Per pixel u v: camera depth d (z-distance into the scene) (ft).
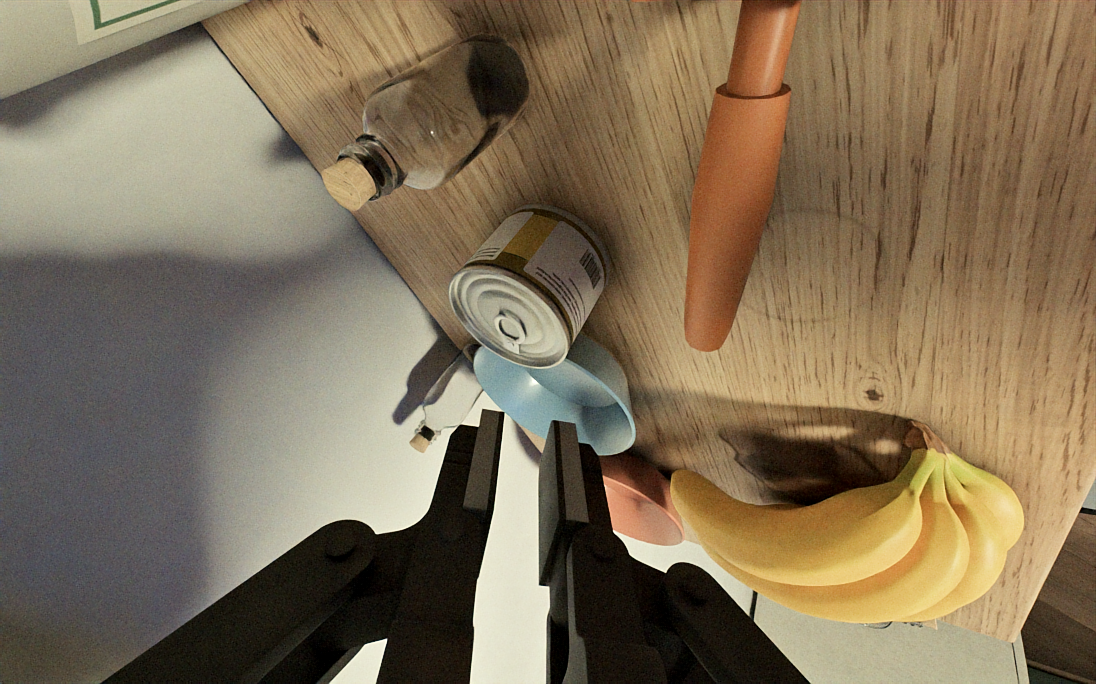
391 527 1.254
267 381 1.005
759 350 0.800
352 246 1.169
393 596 0.248
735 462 1.107
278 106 0.931
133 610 0.823
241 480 0.963
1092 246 0.473
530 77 0.628
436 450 1.382
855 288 0.631
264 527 0.998
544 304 0.667
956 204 0.502
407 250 1.102
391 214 1.023
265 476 1.000
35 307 0.731
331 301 1.123
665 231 0.710
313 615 0.212
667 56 0.529
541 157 0.717
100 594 0.789
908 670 3.693
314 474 1.086
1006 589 0.970
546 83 0.623
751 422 0.961
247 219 0.976
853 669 3.840
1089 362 0.558
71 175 0.765
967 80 0.426
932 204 0.513
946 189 0.497
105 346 0.797
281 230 1.031
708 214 0.475
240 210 0.966
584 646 0.211
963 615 1.130
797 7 0.367
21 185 0.721
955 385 0.668
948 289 0.573
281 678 0.236
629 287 0.837
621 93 0.586
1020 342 0.579
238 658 0.189
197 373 0.903
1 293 0.703
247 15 0.789
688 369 0.931
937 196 0.505
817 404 0.830
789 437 0.938
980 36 0.402
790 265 0.651
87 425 0.778
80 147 0.774
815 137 0.519
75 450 0.766
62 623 0.752
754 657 0.239
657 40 0.522
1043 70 0.399
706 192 0.464
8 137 0.710
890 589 0.682
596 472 0.371
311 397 1.082
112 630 0.801
